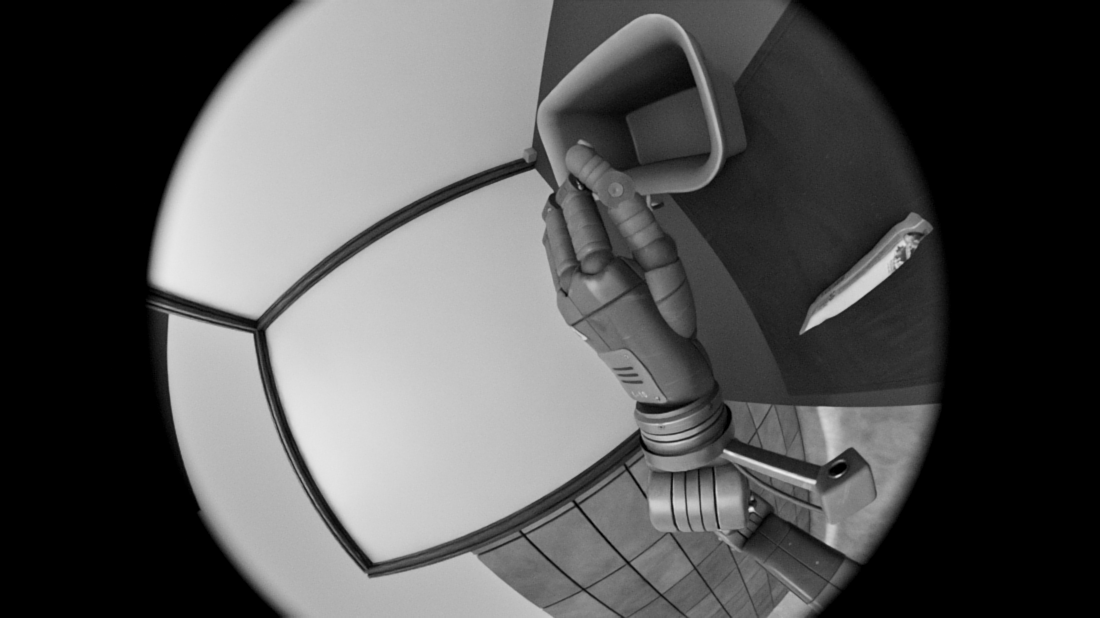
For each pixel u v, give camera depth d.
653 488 0.118
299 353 0.346
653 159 0.253
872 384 0.085
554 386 0.429
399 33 0.119
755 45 0.060
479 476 0.366
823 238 0.115
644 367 0.104
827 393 0.148
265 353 0.309
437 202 0.471
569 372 0.440
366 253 0.428
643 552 0.517
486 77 0.263
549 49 0.241
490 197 0.506
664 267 0.090
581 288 0.103
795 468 0.052
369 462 0.329
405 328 0.409
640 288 0.093
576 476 0.387
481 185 0.500
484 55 0.219
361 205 0.352
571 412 0.422
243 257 0.190
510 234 0.490
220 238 0.123
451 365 0.409
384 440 0.349
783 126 0.096
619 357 0.113
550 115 0.208
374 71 0.151
